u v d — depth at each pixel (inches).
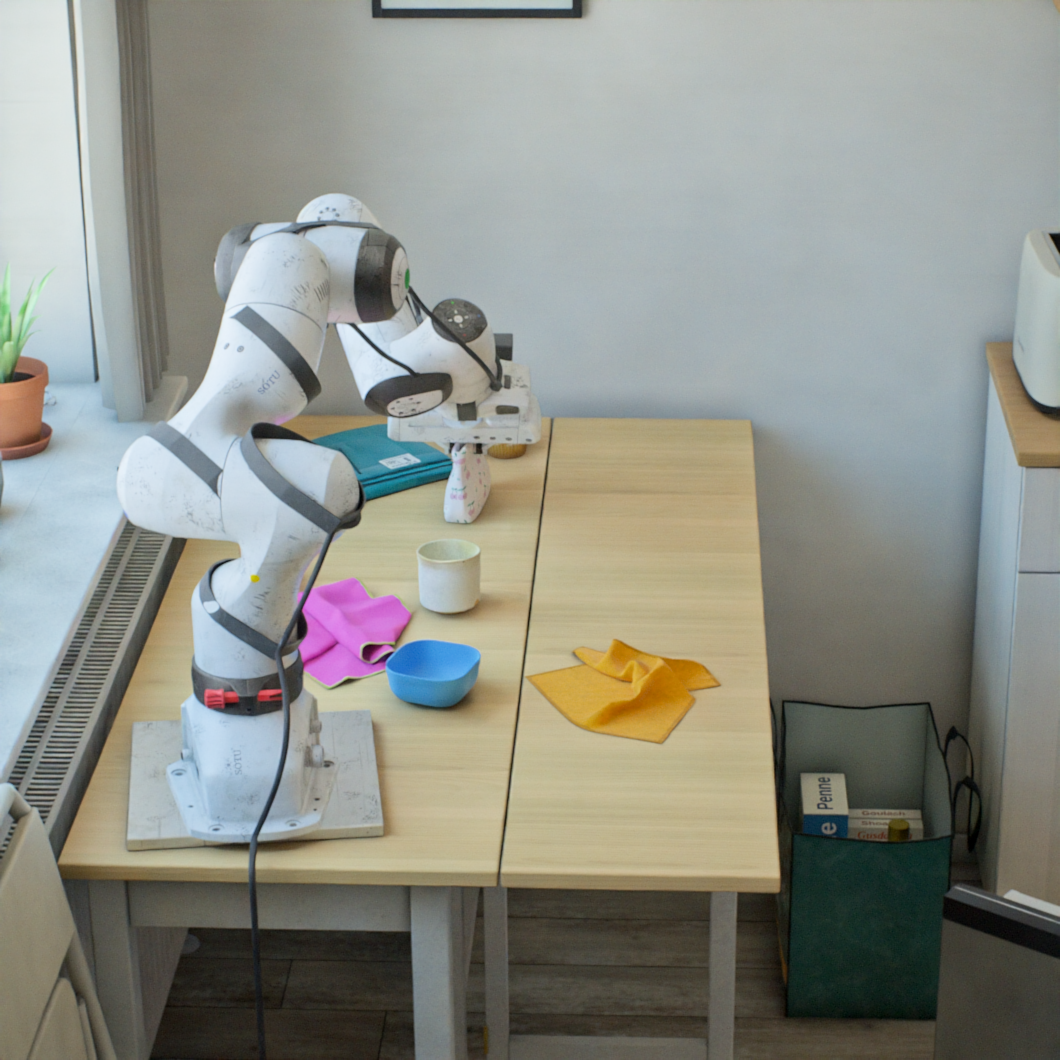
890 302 156.98
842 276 156.50
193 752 117.45
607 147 154.13
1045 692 147.41
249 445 112.49
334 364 160.06
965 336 157.59
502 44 152.07
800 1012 155.21
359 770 119.87
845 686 166.82
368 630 132.32
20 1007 104.72
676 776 120.43
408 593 137.89
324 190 155.90
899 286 156.58
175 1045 153.37
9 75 144.34
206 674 116.13
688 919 165.07
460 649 128.45
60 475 138.86
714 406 160.01
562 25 151.49
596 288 157.48
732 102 152.77
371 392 135.89
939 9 150.15
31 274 148.71
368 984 158.89
